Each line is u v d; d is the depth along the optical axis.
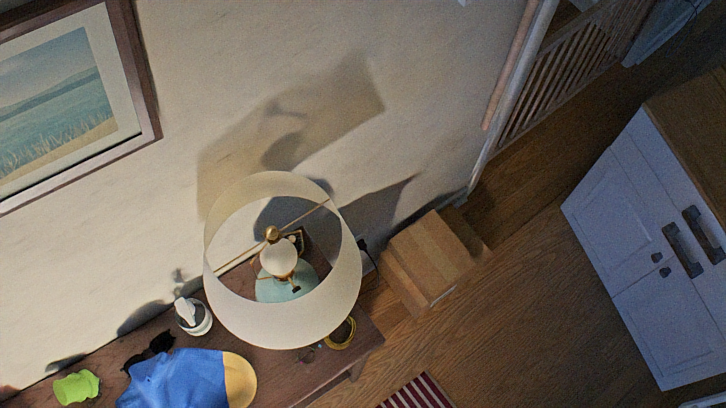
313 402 1.814
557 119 2.484
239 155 0.989
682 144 1.555
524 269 2.106
